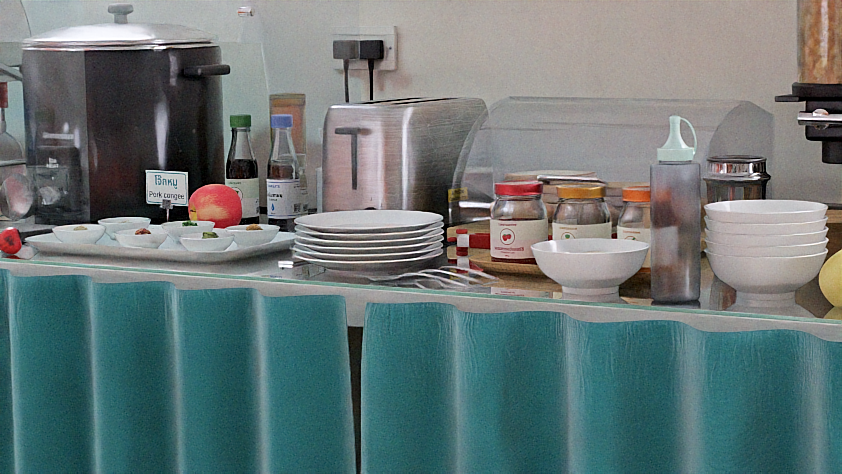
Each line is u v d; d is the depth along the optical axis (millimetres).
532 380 2474
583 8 3217
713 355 2296
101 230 2997
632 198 2597
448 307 2527
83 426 2867
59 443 2859
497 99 3315
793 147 3061
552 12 3246
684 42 3134
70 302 2844
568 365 2437
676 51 3143
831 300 2363
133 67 3239
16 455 2863
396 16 3398
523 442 2481
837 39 2795
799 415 2307
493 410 2460
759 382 2306
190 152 3299
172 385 2776
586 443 2388
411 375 2550
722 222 2414
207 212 3105
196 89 3301
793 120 3056
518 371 2468
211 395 2696
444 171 3090
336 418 2637
